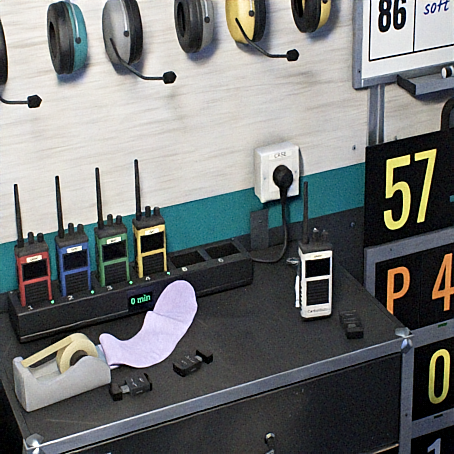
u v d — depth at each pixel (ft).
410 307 7.734
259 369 5.987
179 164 6.820
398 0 7.049
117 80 6.490
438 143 7.436
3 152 6.333
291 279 6.852
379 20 7.034
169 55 6.579
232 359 6.081
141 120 6.628
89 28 6.327
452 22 7.270
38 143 6.404
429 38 7.233
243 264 6.717
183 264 6.814
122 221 6.774
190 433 5.819
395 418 6.383
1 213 6.437
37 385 5.681
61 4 5.923
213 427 5.869
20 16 6.144
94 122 6.508
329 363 6.059
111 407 5.721
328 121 7.175
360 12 6.945
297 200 7.256
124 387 5.821
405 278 7.639
